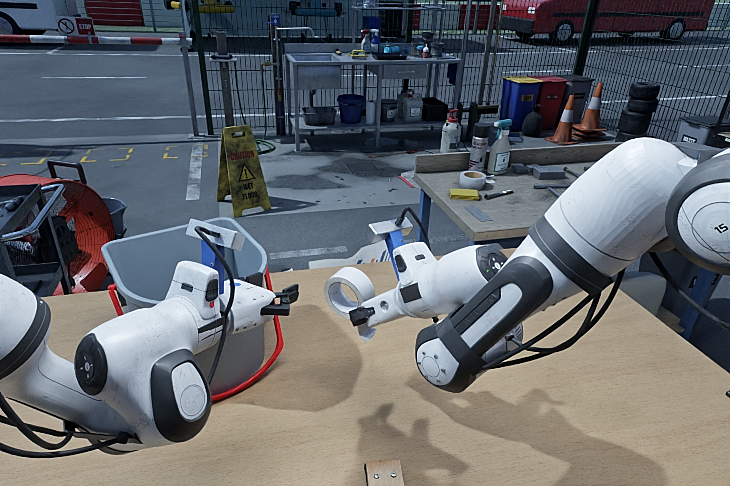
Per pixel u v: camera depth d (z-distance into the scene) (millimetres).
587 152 2370
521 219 1791
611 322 1354
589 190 549
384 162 4836
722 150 487
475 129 2107
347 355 1204
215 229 720
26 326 514
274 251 3213
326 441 981
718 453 991
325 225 3571
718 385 1156
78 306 1354
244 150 3610
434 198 2005
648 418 1061
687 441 1013
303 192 4105
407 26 5498
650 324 1352
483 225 1738
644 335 1309
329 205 3885
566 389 1126
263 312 797
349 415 1040
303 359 1187
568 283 582
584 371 1180
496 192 2015
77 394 649
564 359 1215
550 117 5985
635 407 1087
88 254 2563
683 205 434
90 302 1372
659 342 1285
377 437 993
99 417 661
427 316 827
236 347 1044
